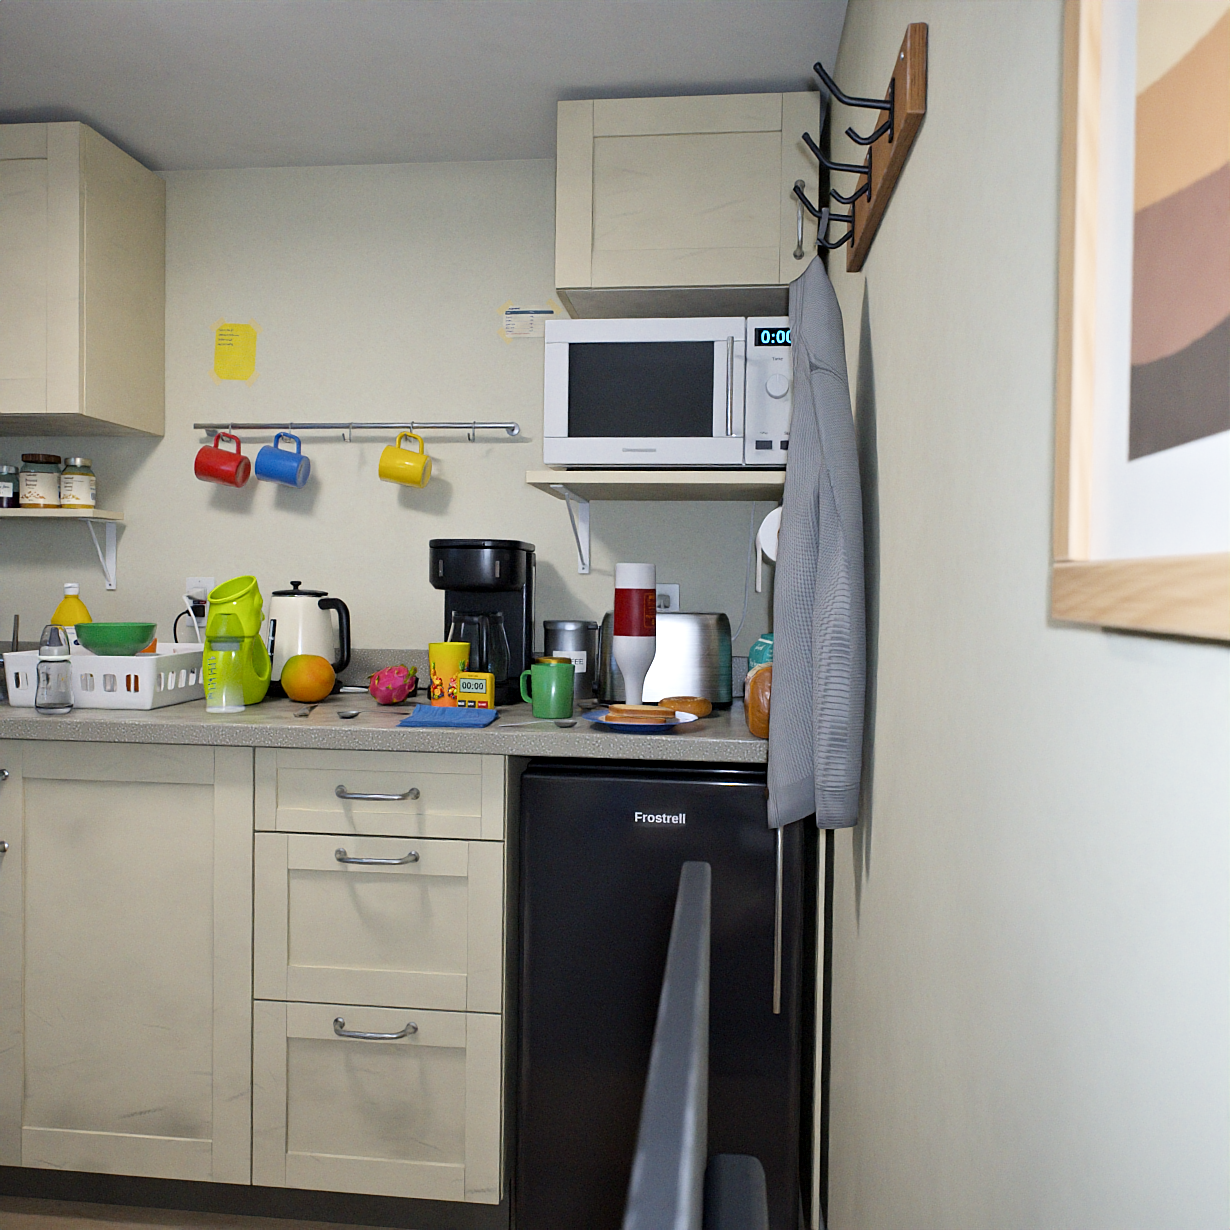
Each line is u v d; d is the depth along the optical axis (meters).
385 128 2.159
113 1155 1.819
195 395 2.402
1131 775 0.456
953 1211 0.789
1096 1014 0.494
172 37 1.807
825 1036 1.777
